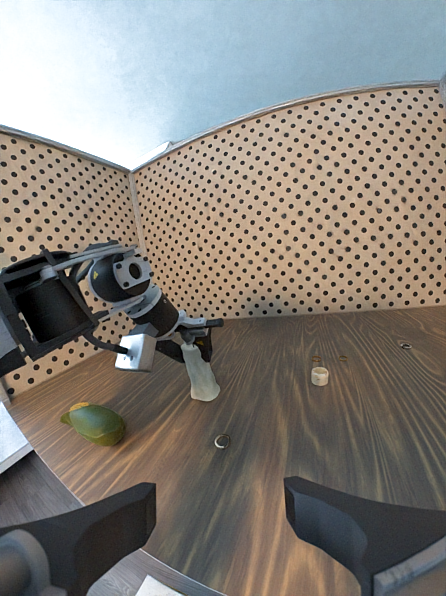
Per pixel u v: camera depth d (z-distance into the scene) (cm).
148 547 11.1
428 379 24.4
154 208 82.8
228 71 101.6
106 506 5.6
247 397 32.2
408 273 53.6
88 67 71.4
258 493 15.9
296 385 32.8
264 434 23.7
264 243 69.8
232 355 49.2
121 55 71.3
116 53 68.8
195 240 79.7
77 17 39.1
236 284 78.3
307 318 67.1
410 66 76.9
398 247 53.0
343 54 81.6
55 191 49.9
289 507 7.6
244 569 9.3
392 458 15.4
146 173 79.4
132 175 81.7
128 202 81.9
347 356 38.2
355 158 50.3
